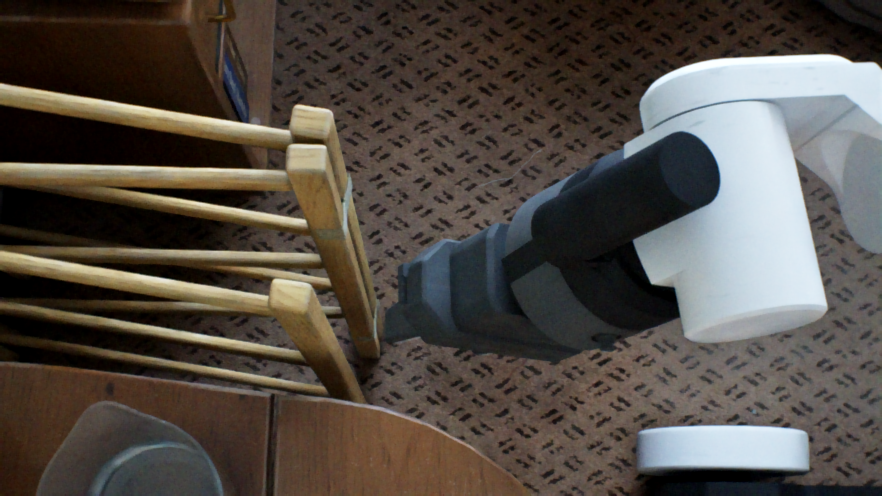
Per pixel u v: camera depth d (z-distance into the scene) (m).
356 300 1.367
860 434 1.779
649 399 1.789
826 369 1.795
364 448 1.043
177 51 1.207
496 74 1.875
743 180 0.629
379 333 1.758
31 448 1.044
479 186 1.845
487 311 0.750
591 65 1.877
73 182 0.961
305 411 1.049
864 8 1.810
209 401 1.051
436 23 1.889
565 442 1.778
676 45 1.882
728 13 1.891
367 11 1.893
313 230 1.064
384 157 1.853
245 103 1.680
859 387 1.791
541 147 1.855
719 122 0.636
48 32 1.169
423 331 0.784
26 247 1.225
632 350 1.801
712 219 0.629
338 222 1.039
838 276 1.819
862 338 1.803
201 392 1.052
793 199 0.636
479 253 0.760
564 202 0.655
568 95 1.869
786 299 0.616
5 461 1.042
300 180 0.917
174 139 1.476
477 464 1.041
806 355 1.799
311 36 1.886
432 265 0.778
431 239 1.831
